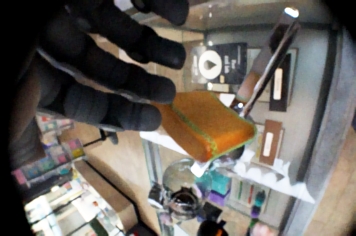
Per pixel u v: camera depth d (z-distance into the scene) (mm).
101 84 74
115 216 3277
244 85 208
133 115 70
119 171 3484
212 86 821
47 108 50
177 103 173
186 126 148
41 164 2024
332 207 1086
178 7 65
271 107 506
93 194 4114
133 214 3581
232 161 316
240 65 496
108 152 3490
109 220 3207
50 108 51
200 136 139
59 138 2551
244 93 212
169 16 68
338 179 1006
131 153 2784
